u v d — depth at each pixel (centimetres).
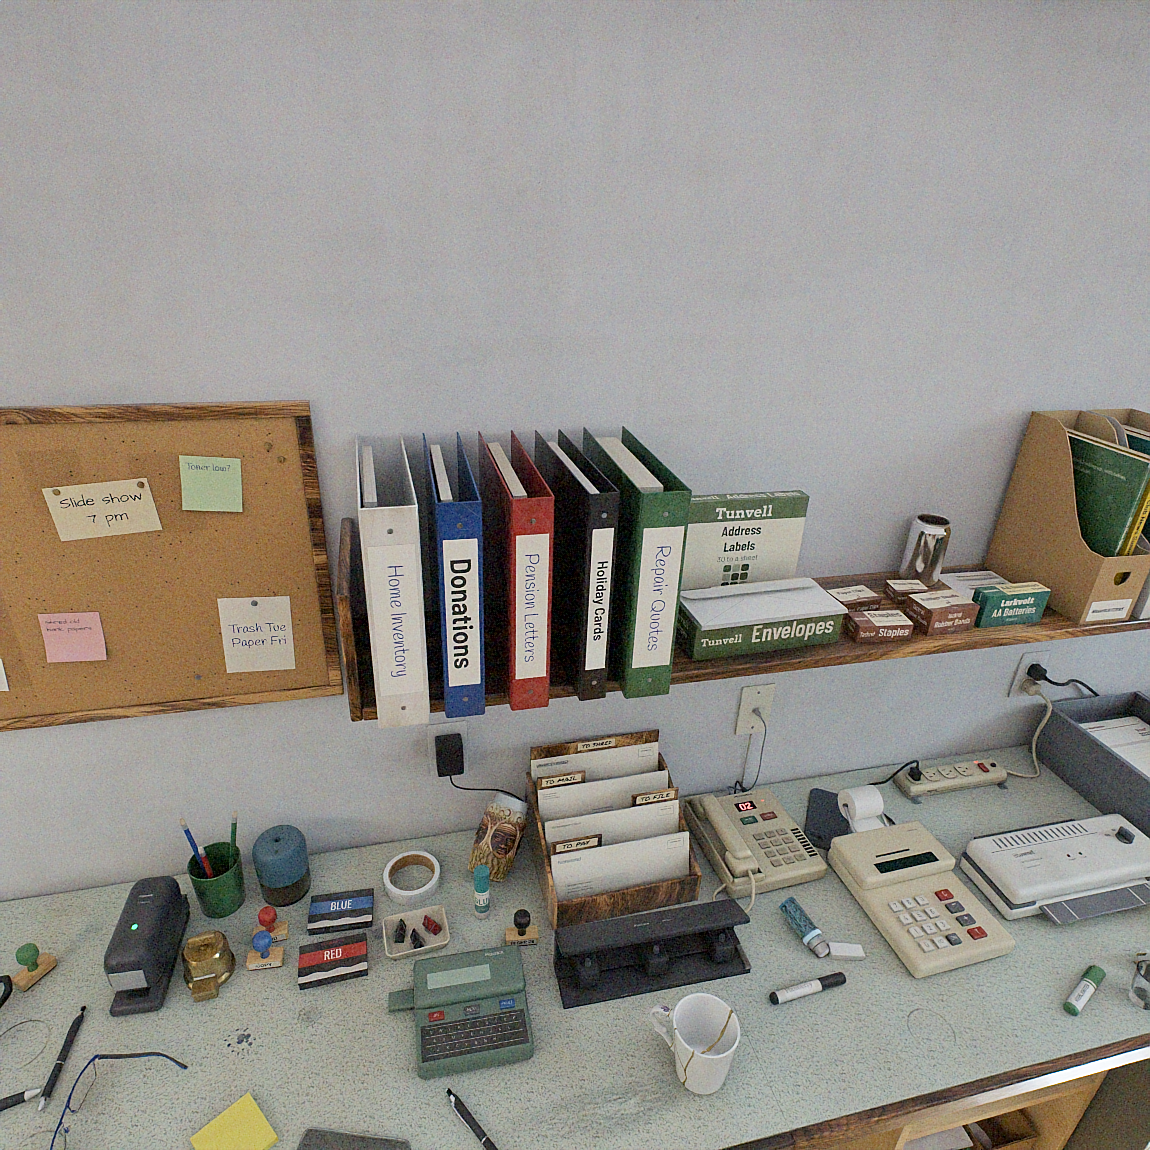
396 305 100.3
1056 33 105.3
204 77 85.0
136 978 106.2
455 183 95.7
